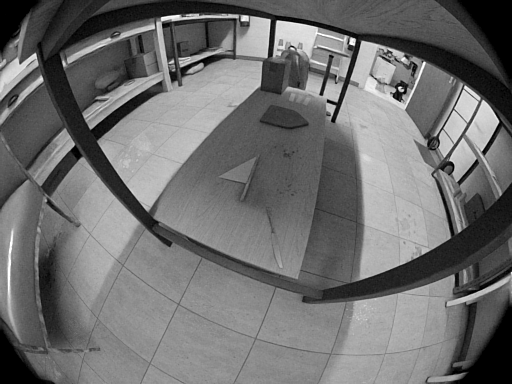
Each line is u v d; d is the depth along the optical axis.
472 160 0.638
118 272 0.543
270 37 0.900
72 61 0.476
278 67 0.905
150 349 0.381
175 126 1.127
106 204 0.729
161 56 1.200
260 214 0.523
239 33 2.075
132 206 0.389
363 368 0.325
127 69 1.231
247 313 0.509
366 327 0.442
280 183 0.597
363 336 0.420
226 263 0.450
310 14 0.438
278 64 0.890
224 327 0.474
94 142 0.232
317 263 0.621
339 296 0.312
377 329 0.426
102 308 0.432
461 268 0.072
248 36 2.085
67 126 0.165
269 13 0.671
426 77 1.192
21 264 0.155
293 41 1.944
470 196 0.651
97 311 0.417
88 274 0.503
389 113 1.629
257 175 0.614
